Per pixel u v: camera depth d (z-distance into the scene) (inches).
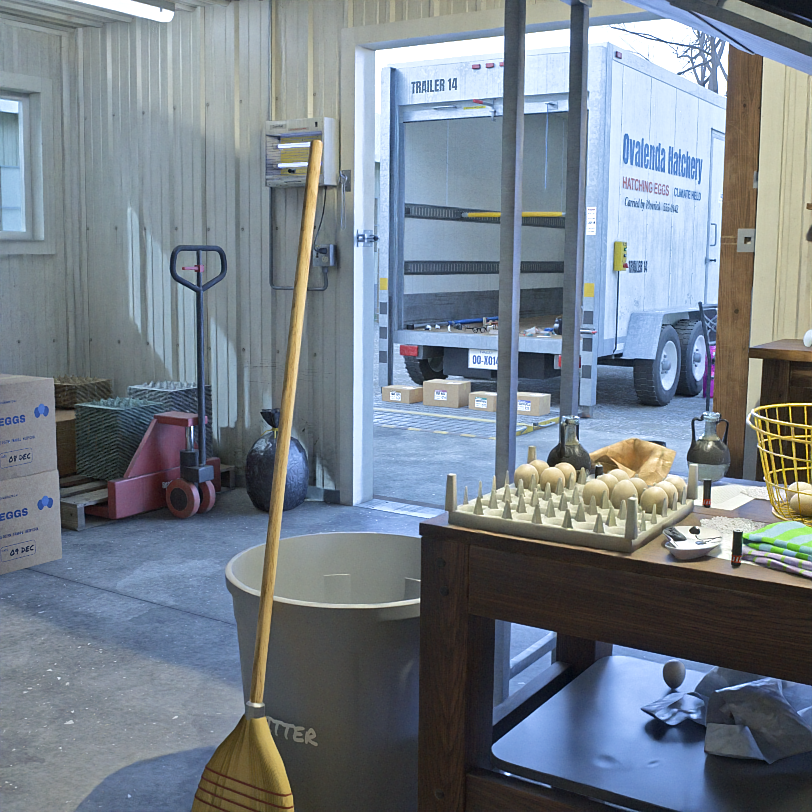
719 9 72.92
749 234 158.99
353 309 191.66
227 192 206.13
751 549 58.52
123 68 217.91
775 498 70.57
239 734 72.08
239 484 211.91
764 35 71.49
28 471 154.19
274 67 196.36
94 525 179.12
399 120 337.57
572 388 100.22
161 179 215.38
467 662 65.51
